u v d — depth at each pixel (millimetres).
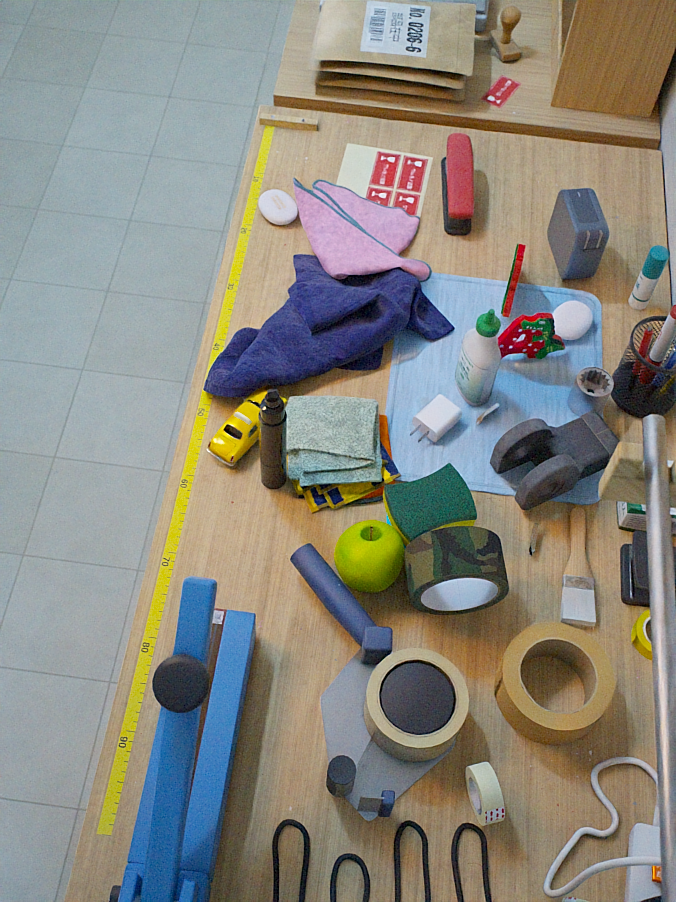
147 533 2072
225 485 1192
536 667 1089
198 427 1232
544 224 1433
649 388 1217
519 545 1165
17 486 2118
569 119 1551
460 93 1546
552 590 1137
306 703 1058
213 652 1027
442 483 1129
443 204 1437
